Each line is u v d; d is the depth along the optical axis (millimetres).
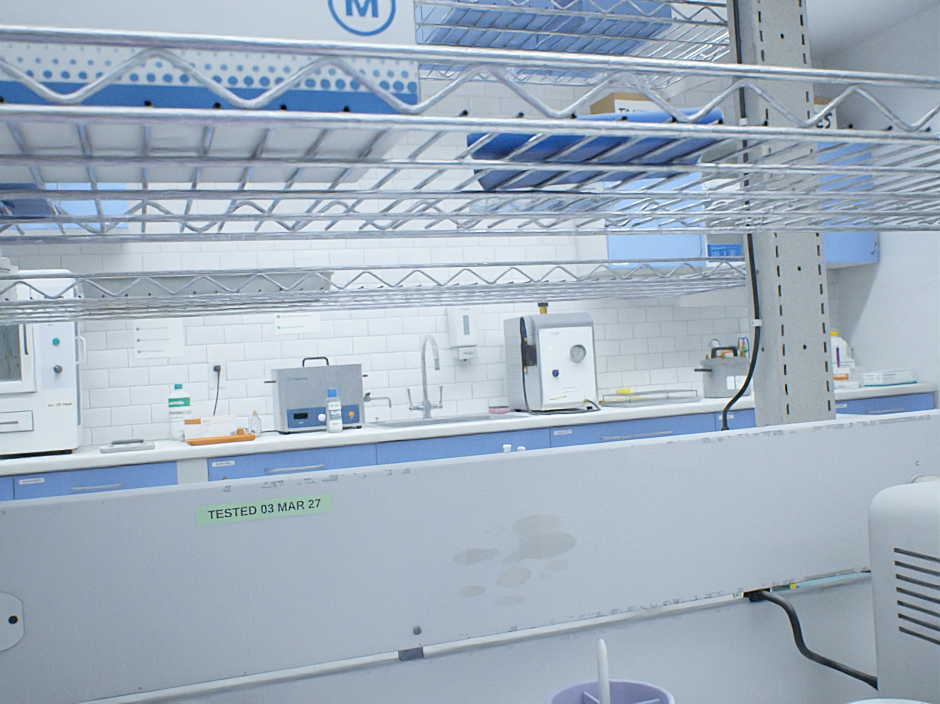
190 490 574
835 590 748
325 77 364
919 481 753
